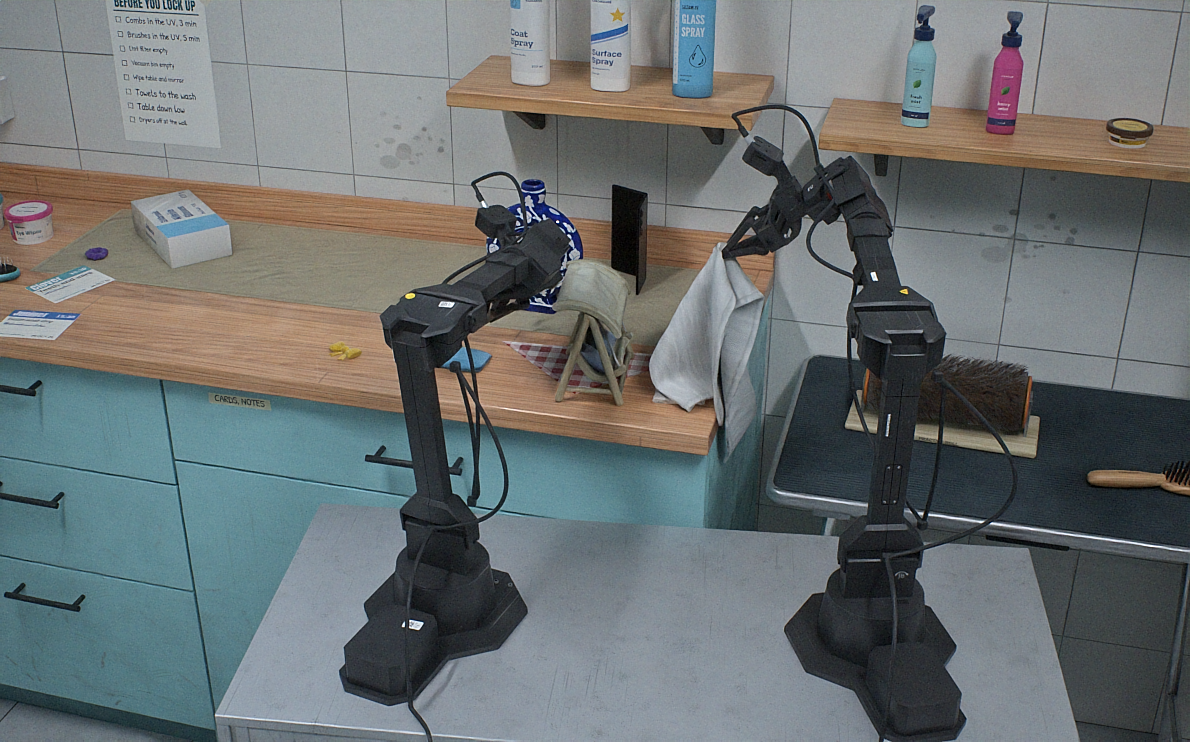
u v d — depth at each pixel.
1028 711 1.736
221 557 2.446
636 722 1.727
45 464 2.467
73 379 2.357
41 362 2.316
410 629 1.802
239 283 2.501
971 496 2.143
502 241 2.044
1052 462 2.227
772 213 1.923
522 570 2.005
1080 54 2.240
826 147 2.217
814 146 1.913
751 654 1.839
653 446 2.063
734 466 2.395
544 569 2.007
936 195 2.408
